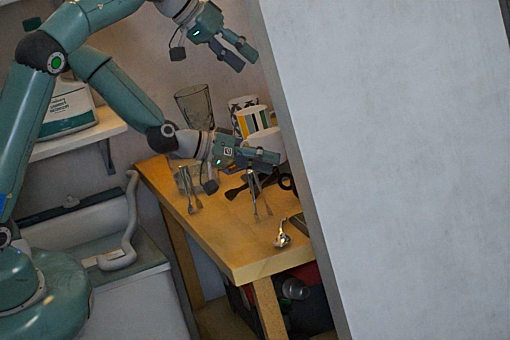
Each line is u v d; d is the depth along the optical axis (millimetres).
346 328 2856
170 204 3463
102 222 3744
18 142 2730
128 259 3449
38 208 3885
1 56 3786
